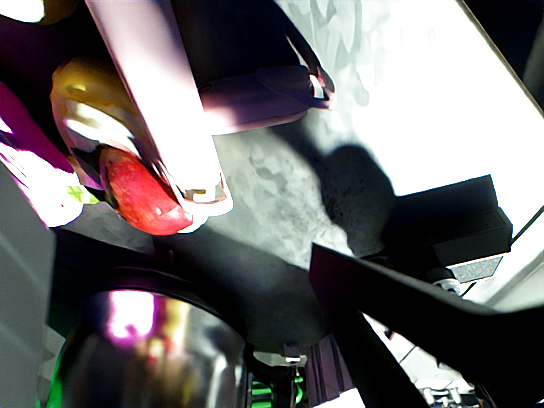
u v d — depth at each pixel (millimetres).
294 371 474
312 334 373
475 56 145
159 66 103
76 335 173
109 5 87
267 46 127
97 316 180
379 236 242
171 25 99
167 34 99
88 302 187
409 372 678
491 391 126
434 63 144
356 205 210
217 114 126
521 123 181
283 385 310
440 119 169
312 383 320
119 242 198
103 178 125
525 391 116
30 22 98
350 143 171
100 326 175
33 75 121
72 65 110
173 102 112
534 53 622
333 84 133
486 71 152
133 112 119
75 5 101
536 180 223
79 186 129
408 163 189
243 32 122
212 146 133
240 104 125
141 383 170
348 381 281
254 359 299
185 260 224
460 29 135
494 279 729
